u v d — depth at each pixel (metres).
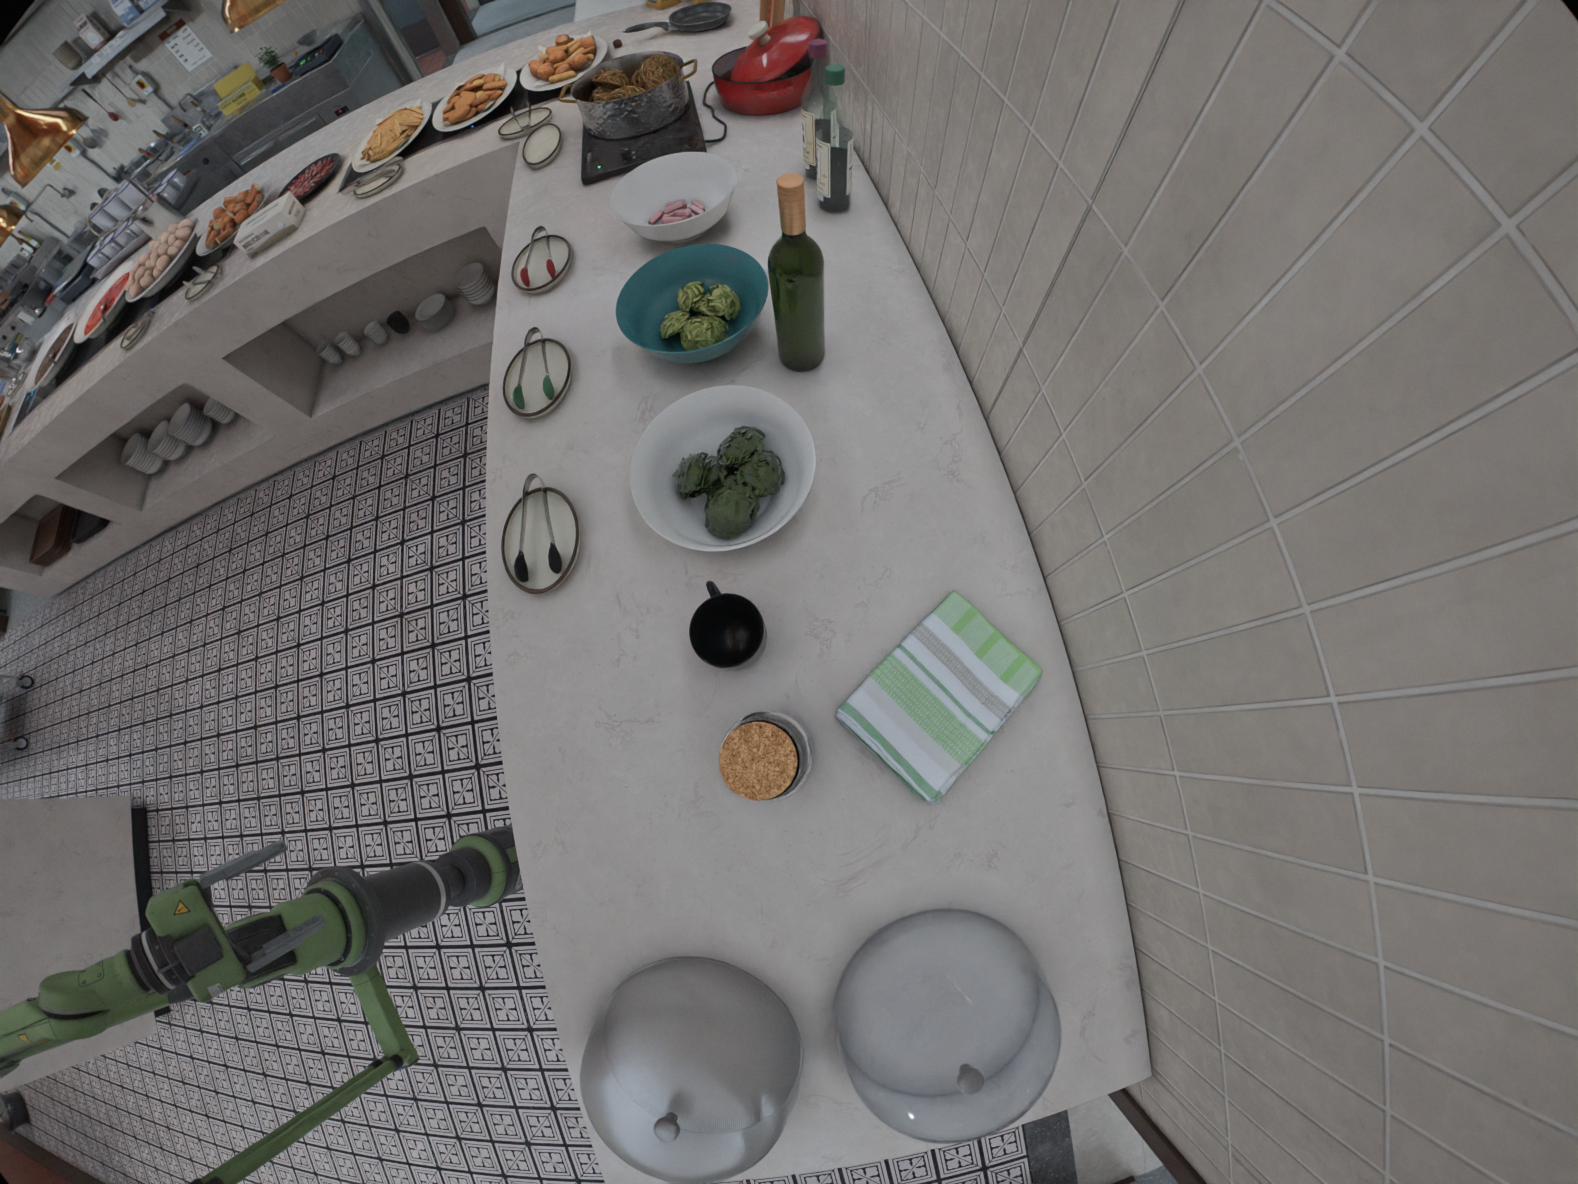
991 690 0.628
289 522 1.810
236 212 1.028
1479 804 0.160
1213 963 0.395
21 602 1.900
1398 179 0.137
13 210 0.600
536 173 0.959
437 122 1.051
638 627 0.683
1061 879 0.579
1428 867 0.188
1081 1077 0.510
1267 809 0.327
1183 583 0.401
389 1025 0.540
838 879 0.597
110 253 1.164
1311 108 0.160
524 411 0.772
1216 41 0.188
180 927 0.280
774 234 0.848
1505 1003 0.128
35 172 0.517
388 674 1.618
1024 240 0.488
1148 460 0.411
